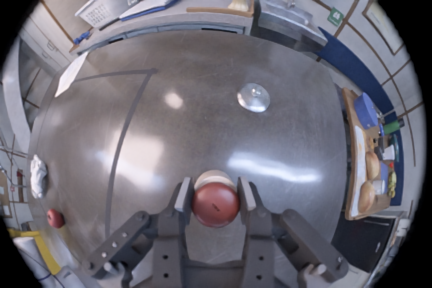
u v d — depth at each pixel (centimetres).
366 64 31.8
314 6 27.0
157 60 26.9
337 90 68.4
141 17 30.2
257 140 20.8
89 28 42.4
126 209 18.6
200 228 17.7
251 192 8.2
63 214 17.2
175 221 6.1
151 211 18.5
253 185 9.4
